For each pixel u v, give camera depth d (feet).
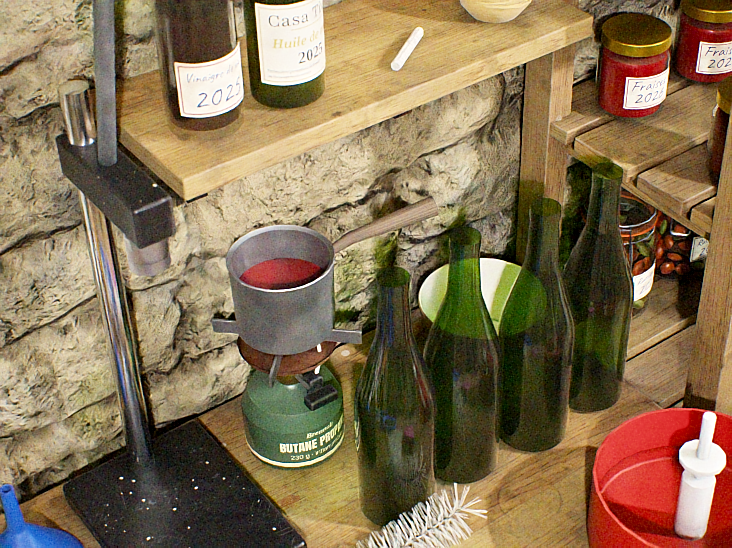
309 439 4.568
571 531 4.407
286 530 4.312
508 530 4.417
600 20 5.312
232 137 3.737
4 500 4.063
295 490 4.581
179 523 4.346
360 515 4.484
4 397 4.355
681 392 5.223
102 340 4.531
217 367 4.931
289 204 4.685
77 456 4.792
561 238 5.902
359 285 5.163
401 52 4.037
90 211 3.860
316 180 4.726
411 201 5.167
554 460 4.663
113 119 3.521
